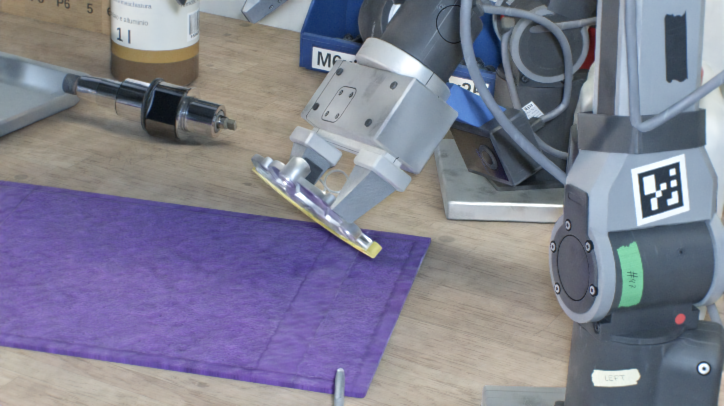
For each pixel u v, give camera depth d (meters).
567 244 0.917
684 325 0.930
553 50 1.292
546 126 1.328
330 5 1.669
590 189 0.888
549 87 1.315
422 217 1.317
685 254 0.905
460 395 1.056
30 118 1.456
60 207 1.292
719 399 1.068
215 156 1.418
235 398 1.039
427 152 1.098
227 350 1.089
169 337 1.102
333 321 1.135
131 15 1.533
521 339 1.132
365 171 1.085
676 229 0.908
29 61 1.550
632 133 0.871
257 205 1.324
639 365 0.918
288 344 1.101
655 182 0.892
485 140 1.162
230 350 1.089
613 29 0.877
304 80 1.614
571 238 0.912
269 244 1.247
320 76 1.628
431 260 1.243
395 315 1.148
